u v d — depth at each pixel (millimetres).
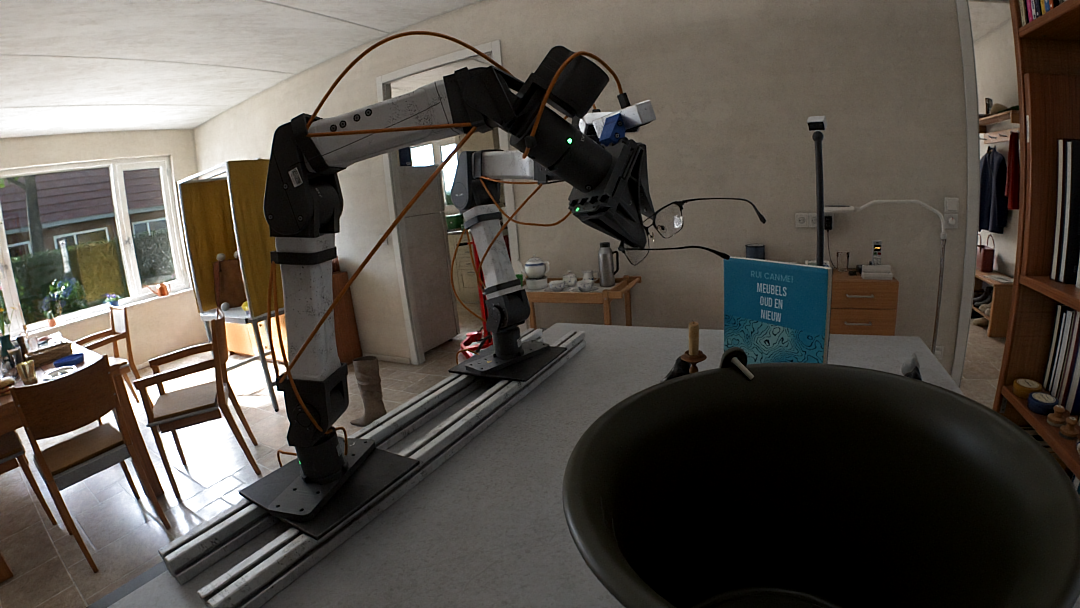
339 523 513
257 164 2782
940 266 1987
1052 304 916
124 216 3960
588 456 300
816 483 387
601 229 573
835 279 2137
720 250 2636
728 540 412
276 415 2934
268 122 3941
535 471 688
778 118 2324
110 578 1310
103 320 3737
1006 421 247
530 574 480
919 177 2085
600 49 2611
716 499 405
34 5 1311
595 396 932
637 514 345
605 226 568
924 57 1912
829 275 680
